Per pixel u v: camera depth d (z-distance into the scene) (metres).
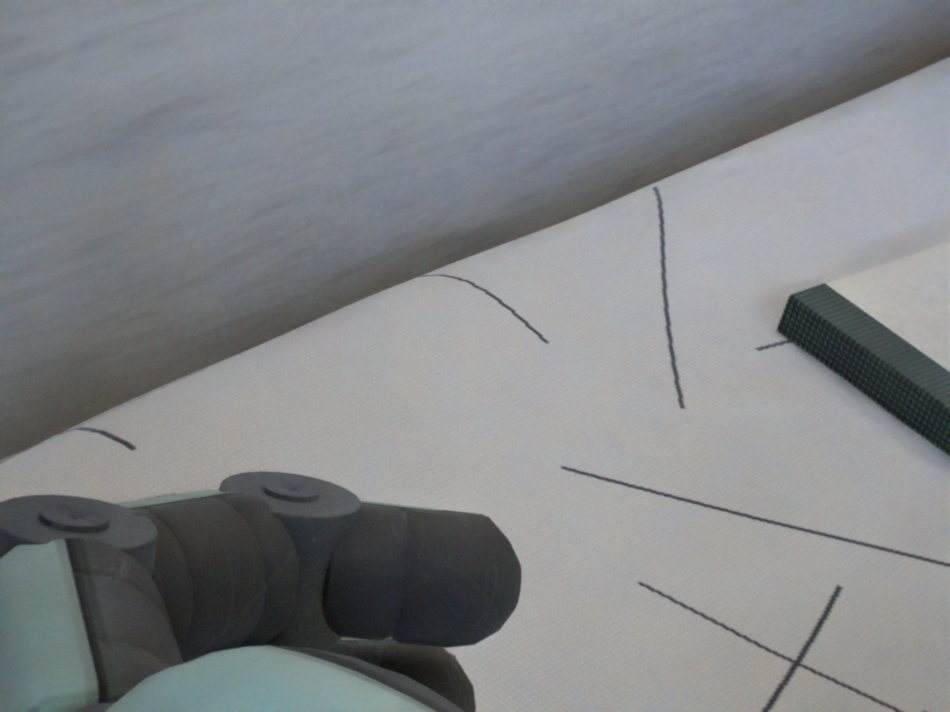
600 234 0.625
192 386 0.535
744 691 0.493
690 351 0.593
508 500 0.526
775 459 0.564
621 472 0.545
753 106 0.858
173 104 0.596
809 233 0.655
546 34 0.719
